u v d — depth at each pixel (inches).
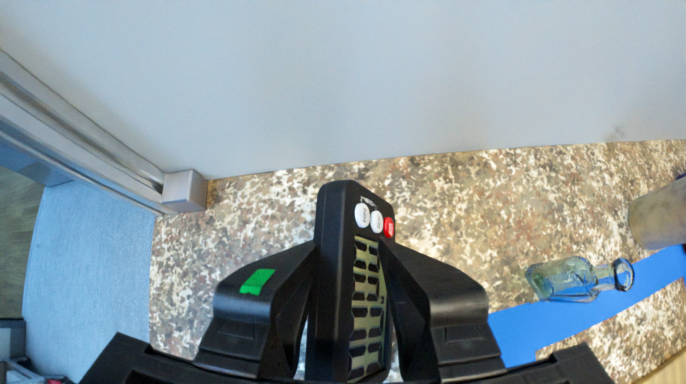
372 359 4.88
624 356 4.58
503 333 5.64
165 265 7.08
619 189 6.71
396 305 4.08
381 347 5.26
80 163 3.96
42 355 28.34
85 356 28.97
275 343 2.74
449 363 2.10
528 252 6.40
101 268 35.40
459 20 3.35
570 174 7.15
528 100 5.26
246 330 2.50
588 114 5.69
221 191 7.89
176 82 4.01
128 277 34.59
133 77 3.60
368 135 6.57
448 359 2.12
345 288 4.39
